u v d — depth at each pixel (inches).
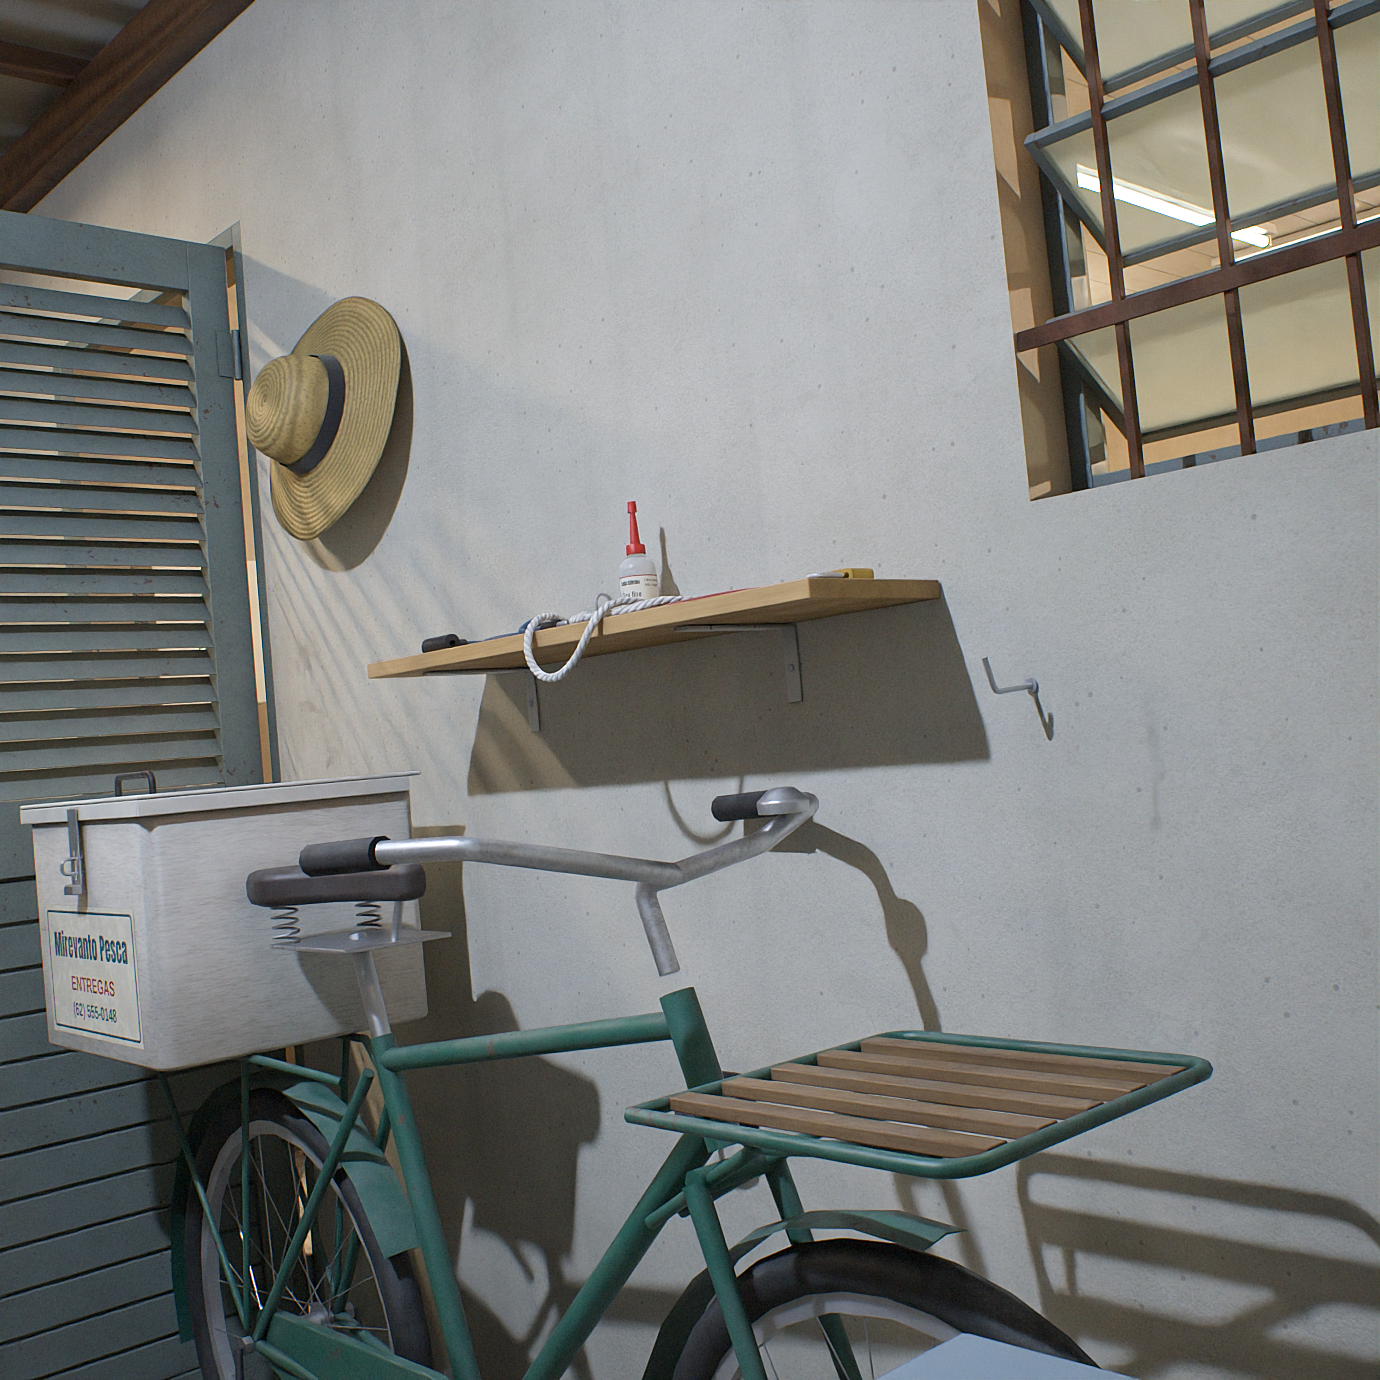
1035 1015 59.89
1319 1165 51.45
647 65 74.57
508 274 83.64
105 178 124.39
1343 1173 50.83
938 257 61.96
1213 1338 54.59
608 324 77.51
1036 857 59.59
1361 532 49.63
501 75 83.47
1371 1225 50.16
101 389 100.94
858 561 65.78
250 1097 83.04
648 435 75.56
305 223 100.03
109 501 100.55
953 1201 63.24
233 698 105.07
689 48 72.32
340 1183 75.67
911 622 63.76
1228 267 52.94
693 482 73.28
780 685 69.52
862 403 65.26
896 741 64.61
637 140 75.33
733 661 71.72
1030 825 59.74
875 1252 50.04
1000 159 60.02
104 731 98.67
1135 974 56.51
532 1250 85.55
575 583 80.29
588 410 78.95
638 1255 59.74
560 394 80.63
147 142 118.06
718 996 73.37
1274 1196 52.69
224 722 104.44
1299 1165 51.98
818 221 66.70
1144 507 55.51
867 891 66.12
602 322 77.85
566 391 80.24
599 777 79.43
